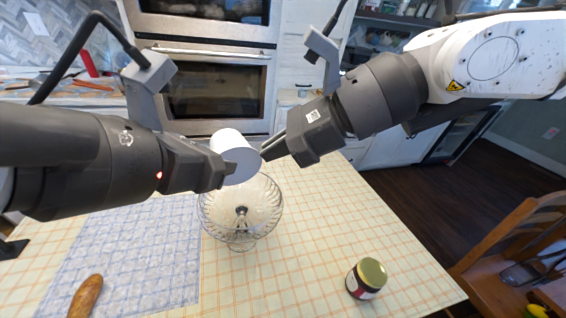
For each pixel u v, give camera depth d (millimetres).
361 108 214
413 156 2262
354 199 885
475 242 1682
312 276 603
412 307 564
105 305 492
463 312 1245
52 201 126
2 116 88
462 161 2754
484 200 2135
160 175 184
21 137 93
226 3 972
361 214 819
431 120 229
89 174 134
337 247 689
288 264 624
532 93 167
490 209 2031
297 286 576
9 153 91
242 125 1401
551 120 2781
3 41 1282
